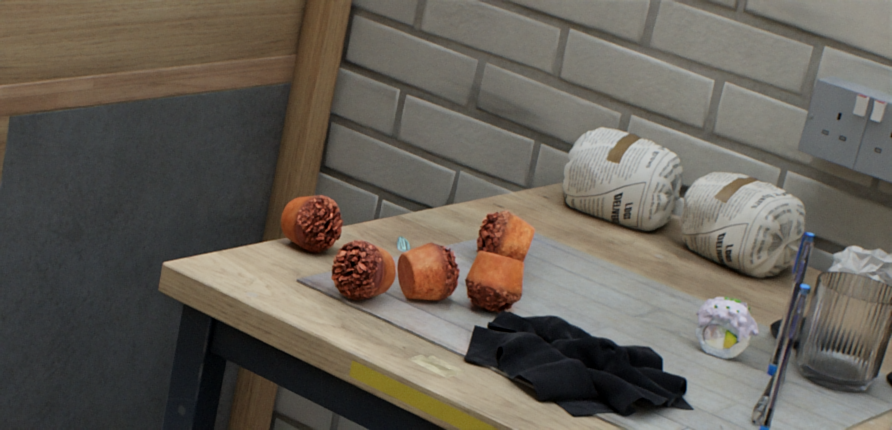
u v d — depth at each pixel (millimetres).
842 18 2501
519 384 2029
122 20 2672
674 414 2019
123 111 2736
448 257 2167
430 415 1988
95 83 2678
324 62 2938
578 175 2565
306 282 2182
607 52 2711
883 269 2391
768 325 2321
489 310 2184
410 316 2142
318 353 2062
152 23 2715
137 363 2955
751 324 2177
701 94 2638
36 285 2739
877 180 2514
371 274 2129
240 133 2931
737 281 2448
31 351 2781
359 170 3001
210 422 2254
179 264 2175
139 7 2686
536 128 2802
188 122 2840
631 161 2537
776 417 2059
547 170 2801
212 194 2936
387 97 2947
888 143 2448
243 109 2916
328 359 2055
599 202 2561
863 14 2484
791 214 2455
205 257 2208
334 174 3035
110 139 2738
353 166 3006
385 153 2966
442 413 1978
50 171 2678
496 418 1942
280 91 2961
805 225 2580
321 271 2230
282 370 2146
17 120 2600
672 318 2278
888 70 2477
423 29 2887
